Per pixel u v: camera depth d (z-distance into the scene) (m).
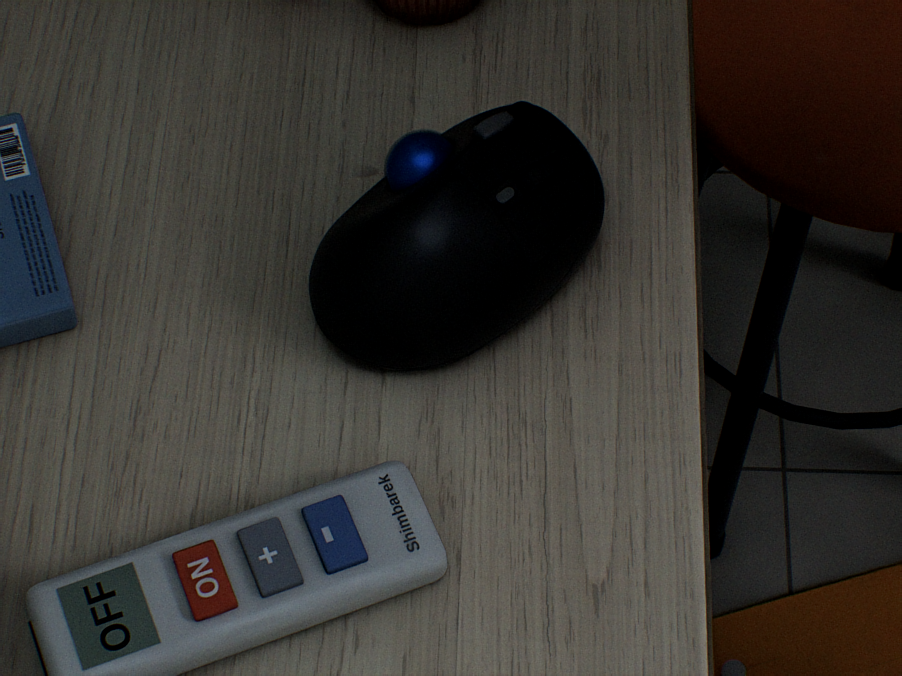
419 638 0.811
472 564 0.828
